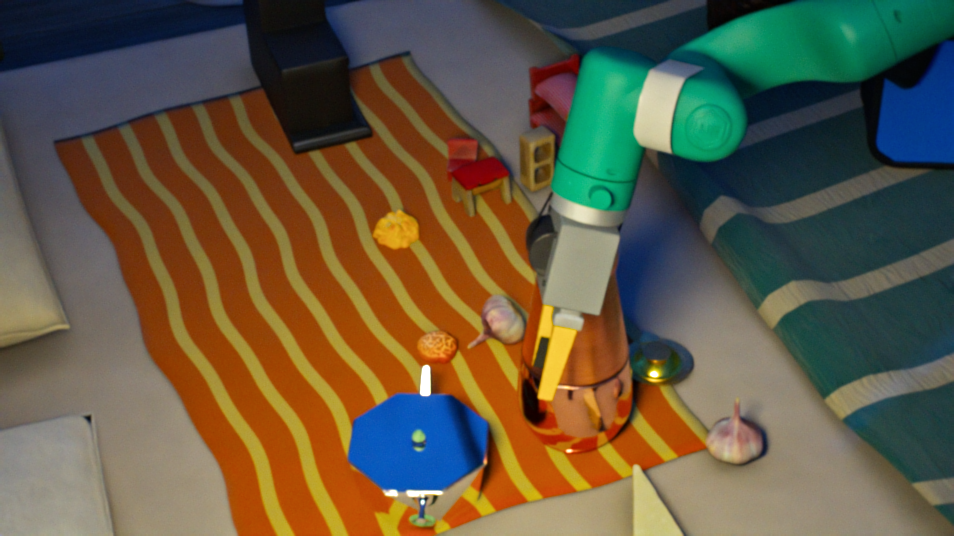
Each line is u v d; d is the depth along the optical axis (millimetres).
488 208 2242
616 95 1585
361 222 2227
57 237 2220
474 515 1845
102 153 2352
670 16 2576
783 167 2290
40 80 2494
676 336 2054
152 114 2418
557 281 1635
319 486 1883
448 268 2154
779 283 2069
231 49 2544
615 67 1583
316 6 2354
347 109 2348
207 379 2013
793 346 2014
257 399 1987
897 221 2200
